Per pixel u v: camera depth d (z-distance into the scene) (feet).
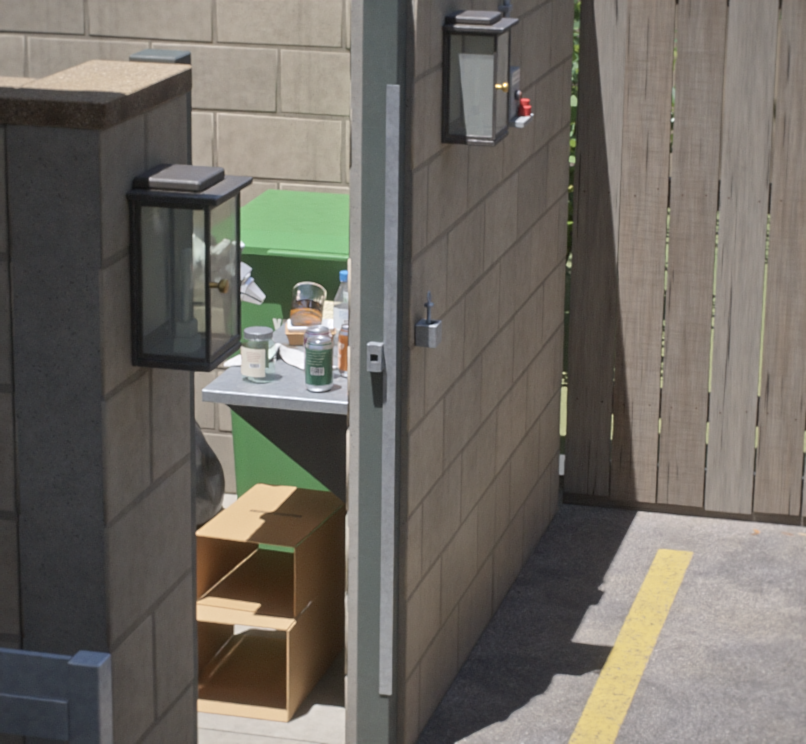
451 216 18.476
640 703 19.557
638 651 20.622
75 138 11.281
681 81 22.880
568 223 26.528
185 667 13.094
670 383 23.686
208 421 24.342
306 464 18.394
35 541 11.896
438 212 18.043
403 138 17.076
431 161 17.708
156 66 12.252
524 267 21.442
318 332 18.350
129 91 11.490
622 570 22.530
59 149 11.316
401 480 17.838
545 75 21.697
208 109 23.472
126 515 12.013
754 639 20.921
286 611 19.199
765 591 22.050
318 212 21.867
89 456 11.698
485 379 20.190
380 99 16.843
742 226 23.104
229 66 23.296
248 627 21.030
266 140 23.398
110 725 9.257
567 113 22.894
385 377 17.367
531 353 22.099
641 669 20.241
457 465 19.416
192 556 13.259
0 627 12.081
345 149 23.224
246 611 19.222
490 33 17.610
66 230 11.416
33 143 11.342
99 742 9.169
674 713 19.374
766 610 21.591
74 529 11.823
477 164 19.216
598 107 23.153
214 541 19.621
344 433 18.248
